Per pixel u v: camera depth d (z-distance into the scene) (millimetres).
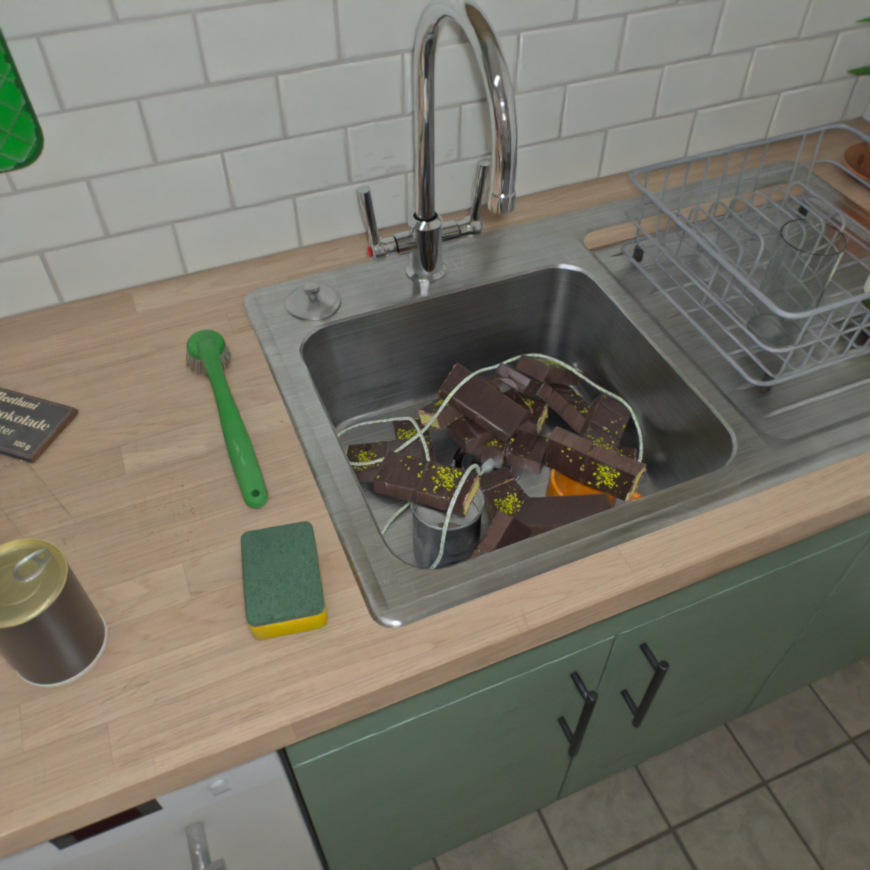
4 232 886
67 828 603
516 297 1040
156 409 857
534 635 695
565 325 1084
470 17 678
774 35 1115
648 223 1096
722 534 748
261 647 671
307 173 982
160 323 953
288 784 798
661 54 1063
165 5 792
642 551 736
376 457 976
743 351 922
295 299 968
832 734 1533
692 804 1447
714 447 866
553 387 1052
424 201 930
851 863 1380
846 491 783
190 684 649
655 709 1154
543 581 714
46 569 602
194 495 779
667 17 1027
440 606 693
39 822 579
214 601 700
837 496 778
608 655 926
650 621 896
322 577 717
